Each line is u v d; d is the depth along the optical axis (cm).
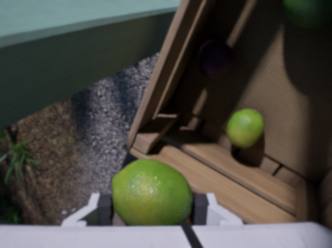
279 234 15.8
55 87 29.6
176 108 46.7
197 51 42.4
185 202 18.9
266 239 15.5
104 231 15.8
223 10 39.0
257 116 40.0
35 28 23.7
